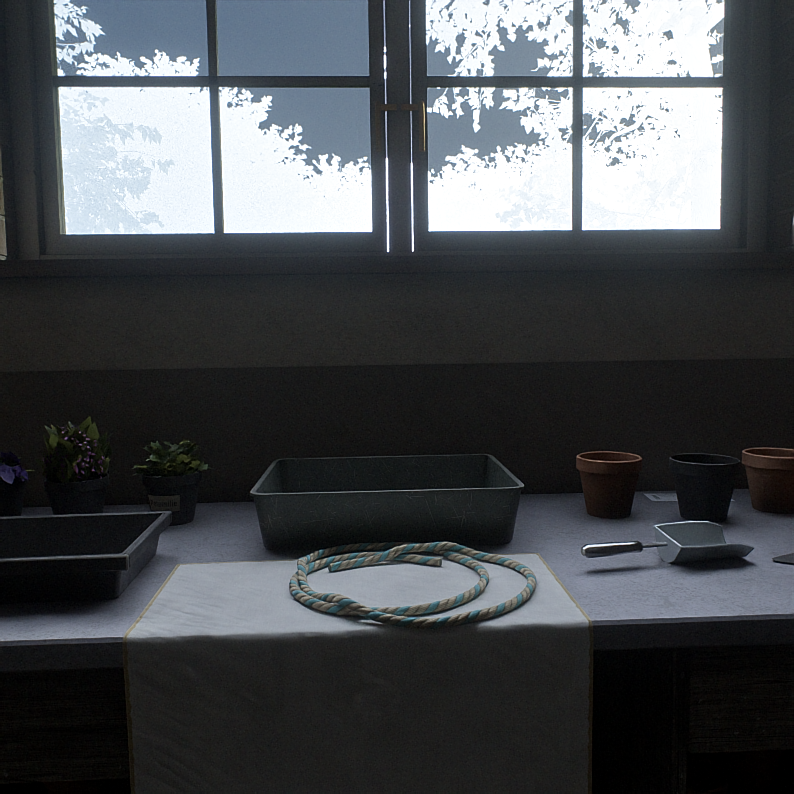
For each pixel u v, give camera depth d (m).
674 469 1.178
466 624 0.760
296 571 0.912
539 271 1.345
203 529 1.164
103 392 1.336
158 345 1.336
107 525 1.027
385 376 1.359
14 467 1.183
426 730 0.758
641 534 1.095
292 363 1.350
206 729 0.746
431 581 0.896
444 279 1.352
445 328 1.359
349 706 0.752
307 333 1.347
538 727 0.764
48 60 1.448
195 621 0.780
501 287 1.358
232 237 1.493
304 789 0.756
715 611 0.787
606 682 1.058
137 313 1.329
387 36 1.477
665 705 0.846
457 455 1.325
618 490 1.178
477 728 0.761
